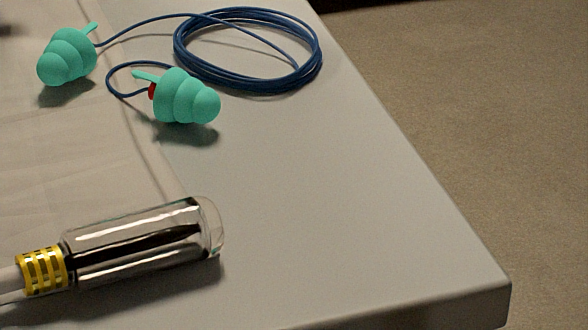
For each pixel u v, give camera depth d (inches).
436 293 23.24
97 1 32.41
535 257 78.05
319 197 25.62
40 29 31.13
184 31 30.76
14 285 22.28
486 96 93.35
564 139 88.81
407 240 24.51
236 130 27.58
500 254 78.28
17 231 24.55
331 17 102.96
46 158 26.59
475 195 83.29
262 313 22.75
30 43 30.56
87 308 22.79
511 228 80.43
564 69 96.71
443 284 23.45
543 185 84.27
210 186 25.89
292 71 29.63
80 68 28.52
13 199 25.40
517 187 84.06
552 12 104.25
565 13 104.15
